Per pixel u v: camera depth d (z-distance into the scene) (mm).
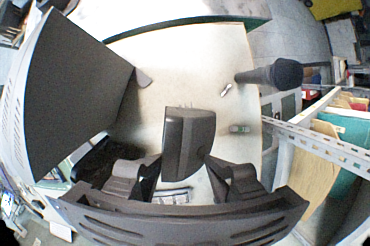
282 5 1128
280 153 295
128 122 238
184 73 249
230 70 269
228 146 294
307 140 195
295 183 272
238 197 60
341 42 1151
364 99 196
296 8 1200
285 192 52
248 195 57
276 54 1174
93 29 212
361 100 217
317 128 264
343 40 1073
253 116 299
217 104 273
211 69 259
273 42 1148
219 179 111
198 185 295
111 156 185
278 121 317
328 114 250
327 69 506
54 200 192
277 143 726
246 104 289
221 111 277
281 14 1137
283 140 280
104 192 50
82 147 208
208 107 269
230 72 269
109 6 210
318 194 168
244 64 274
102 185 117
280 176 295
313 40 1360
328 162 159
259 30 1090
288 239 169
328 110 299
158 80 240
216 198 94
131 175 69
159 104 247
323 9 987
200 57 251
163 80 242
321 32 1443
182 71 248
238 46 265
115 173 68
